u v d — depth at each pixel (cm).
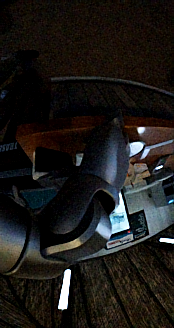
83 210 7.0
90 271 196.8
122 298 99.0
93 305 92.3
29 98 82.8
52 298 105.1
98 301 102.8
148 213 271.0
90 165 10.4
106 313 66.3
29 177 93.4
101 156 10.2
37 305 79.3
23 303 70.9
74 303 99.5
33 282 148.1
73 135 25.2
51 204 8.3
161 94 101.1
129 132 27.6
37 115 70.8
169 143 37.8
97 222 6.4
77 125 23.7
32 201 213.4
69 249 5.5
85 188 8.2
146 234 239.2
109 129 11.7
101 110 65.0
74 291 134.5
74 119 24.7
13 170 50.3
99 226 6.4
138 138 31.0
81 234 5.8
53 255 5.7
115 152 10.8
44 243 6.0
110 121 14.1
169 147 41.6
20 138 21.9
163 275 120.9
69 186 8.8
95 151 10.7
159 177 76.3
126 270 178.7
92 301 104.0
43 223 7.6
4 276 130.9
